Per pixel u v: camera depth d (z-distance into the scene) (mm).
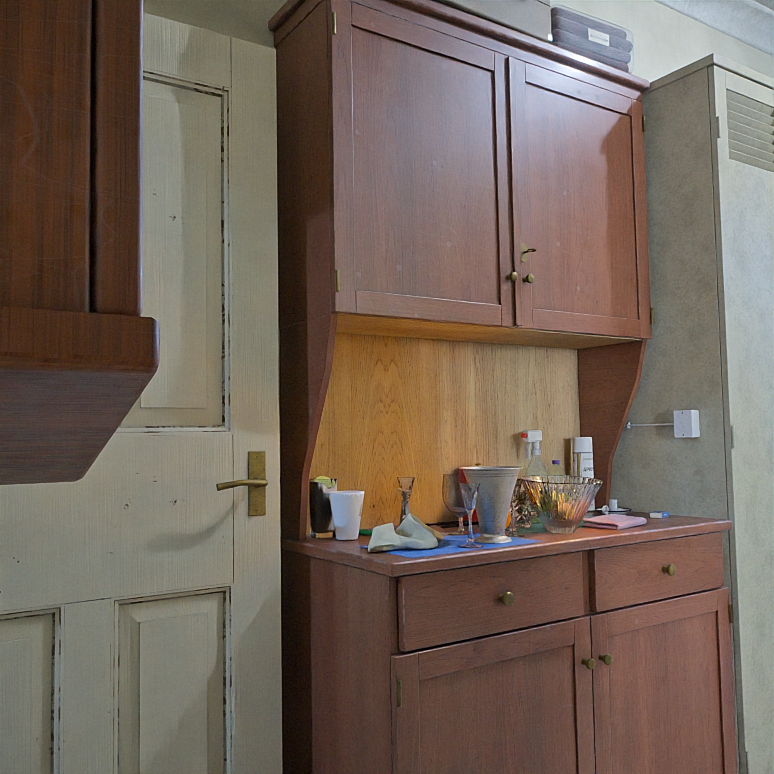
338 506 1850
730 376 2208
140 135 279
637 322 2336
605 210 2297
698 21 3160
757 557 2238
